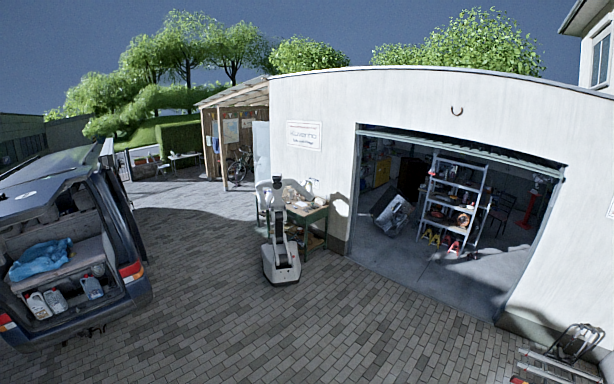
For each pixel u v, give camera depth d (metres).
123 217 2.111
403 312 2.522
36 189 0.644
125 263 1.811
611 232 1.051
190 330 2.139
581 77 3.043
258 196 2.780
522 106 1.513
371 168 6.448
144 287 1.973
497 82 1.613
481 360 1.709
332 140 3.201
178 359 1.770
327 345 2.132
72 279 1.569
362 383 1.701
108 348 1.614
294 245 3.280
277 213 2.919
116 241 1.740
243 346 2.056
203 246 3.727
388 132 2.852
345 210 3.376
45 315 1.195
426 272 3.214
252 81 4.013
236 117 7.085
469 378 1.554
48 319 1.206
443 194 3.927
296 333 2.270
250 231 4.301
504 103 1.629
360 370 1.837
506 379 1.409
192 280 2.919
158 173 7.618
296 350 2.062
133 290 1.865
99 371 1.334
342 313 2.555
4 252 1.065
